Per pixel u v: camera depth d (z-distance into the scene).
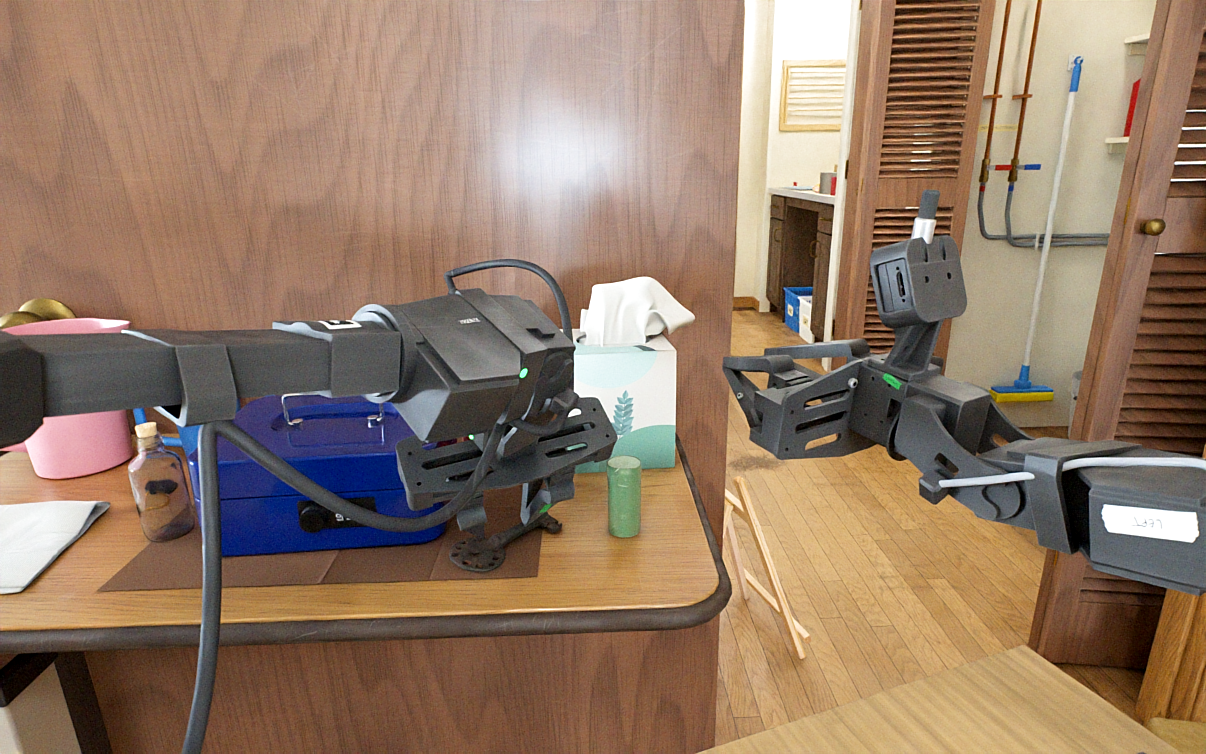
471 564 0.557
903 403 0.396
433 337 0.329
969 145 2.467
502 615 0.511
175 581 0.552
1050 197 2.723
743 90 5.035
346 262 0.880
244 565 0.573
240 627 0.502
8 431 0.198
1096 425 1.425
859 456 2.743
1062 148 2.625
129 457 0.782
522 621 0.508
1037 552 2.067
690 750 1.217
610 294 0.770
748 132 5.123
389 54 0.820
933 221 0.388
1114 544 0.299
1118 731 0.581
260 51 0.796
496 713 1.122
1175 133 1.252
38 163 0.790
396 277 0.896
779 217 4.845
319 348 0.285
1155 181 1.279
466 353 0.333
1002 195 2.713
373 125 0.839
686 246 0.951
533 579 0.550
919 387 0.401
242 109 0.810
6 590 0.540
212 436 0.247
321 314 0.893
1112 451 0.336
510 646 1.090
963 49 2.401
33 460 0.734
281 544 0.584
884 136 2.503
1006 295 2.835
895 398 0.415
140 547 0.603
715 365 1.011
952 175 2.503
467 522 0.494
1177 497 0.278
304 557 0.583
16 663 0.726
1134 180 1.306
